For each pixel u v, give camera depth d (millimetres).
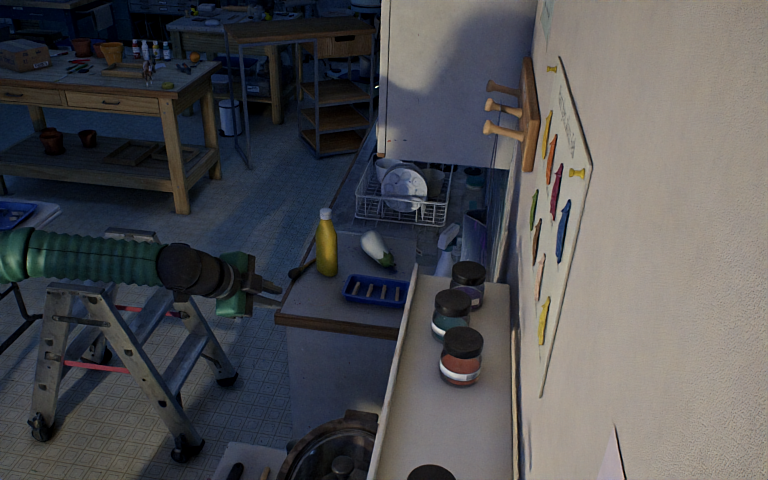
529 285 896
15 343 3067
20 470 2436
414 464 763
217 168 4630
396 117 1491
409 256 2118
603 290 444
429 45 1392
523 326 914
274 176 4744
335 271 1999
